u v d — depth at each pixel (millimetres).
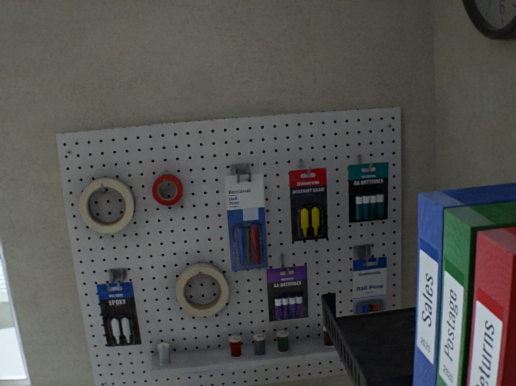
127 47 1195
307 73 1247
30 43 1171
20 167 1226
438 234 675
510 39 908
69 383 1351
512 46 929
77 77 1198
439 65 1243
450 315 650
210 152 1241
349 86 1262
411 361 1007
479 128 1088
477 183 1118
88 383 1356
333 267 1328
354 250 1321
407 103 1284
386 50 1253
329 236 1310
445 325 667
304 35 1228
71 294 1301
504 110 983
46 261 1278
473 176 1133
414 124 1296
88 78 1201
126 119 1229
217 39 1211
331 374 1392
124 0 1173
